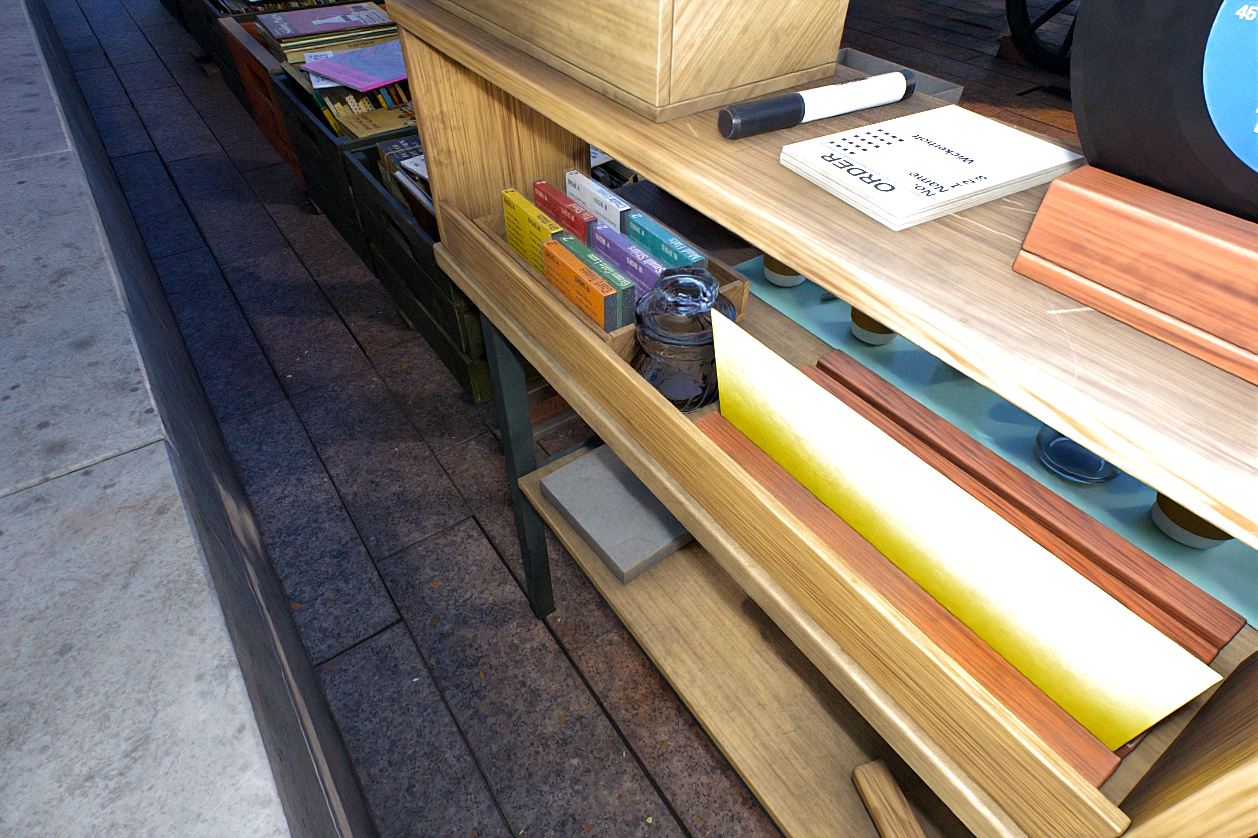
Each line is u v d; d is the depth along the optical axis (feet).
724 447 1.623
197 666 1.838
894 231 1.028
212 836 1.554
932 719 1.235
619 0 1.268
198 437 3.862
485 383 3.594
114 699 1.775
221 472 4.135
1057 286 0.904
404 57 2.081
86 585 2.014
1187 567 1.538
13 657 1.857
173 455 2.409
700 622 2.737
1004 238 1.014
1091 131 0.867
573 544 3.004
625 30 1.287
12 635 1.902
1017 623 1.158
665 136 1.281
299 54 5.134
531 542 3.668
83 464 2.363
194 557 2.085
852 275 0.958
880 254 0.980
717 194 1.127
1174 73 0.766
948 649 1.258
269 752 1.730
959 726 1.181
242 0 6.032
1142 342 0.834
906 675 1.246
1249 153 0.750
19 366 2.722
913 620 1.300
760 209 1.076
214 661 1.848
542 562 3.845
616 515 2.997
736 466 1.481
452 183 2.358
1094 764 1.119
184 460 2.973
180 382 4.313
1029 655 1.182
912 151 1.167
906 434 1.659
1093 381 0.781
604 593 2.845
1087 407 0.761
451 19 1.827
